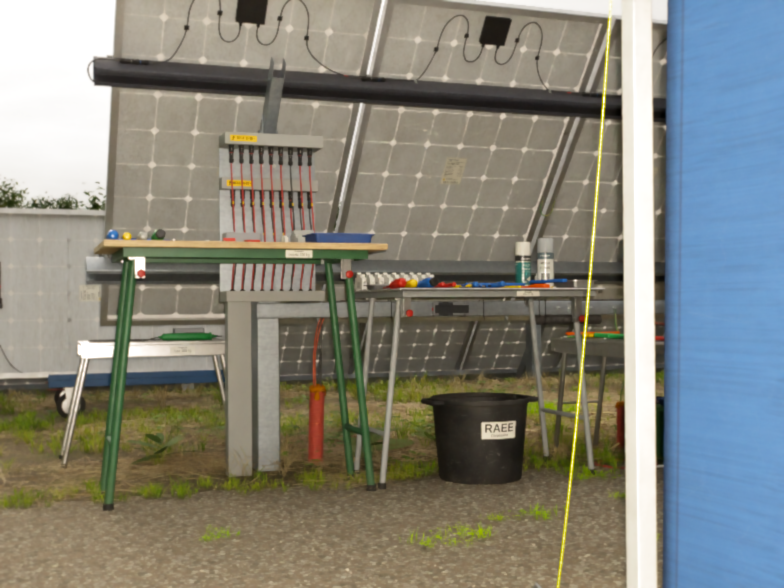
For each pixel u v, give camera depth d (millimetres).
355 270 4563
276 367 3915
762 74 1550
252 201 3754
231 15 3777
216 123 4044
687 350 1679
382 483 3491
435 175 4505
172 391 7200
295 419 5430
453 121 4349
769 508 1505
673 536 1700
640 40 1802
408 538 2669
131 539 2767
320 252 3308
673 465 1703
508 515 3045
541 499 3289
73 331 5865
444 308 4070
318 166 4306
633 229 1801
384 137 4304
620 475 3700
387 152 4357
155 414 5624
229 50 3863
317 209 4447
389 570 2426
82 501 3310
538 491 3429
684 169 1693
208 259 3600
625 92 1823
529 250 4111
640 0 1803
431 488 3499
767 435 1514
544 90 4315
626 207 1821
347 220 4530
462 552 2596
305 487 3535
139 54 3775
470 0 3996
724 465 1597
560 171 4642
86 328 5892
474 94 4133
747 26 1583
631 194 1806
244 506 3209
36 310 5813
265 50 3903
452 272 4722
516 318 5174
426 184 4523
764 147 1541
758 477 1529
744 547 1552
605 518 2992
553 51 4263
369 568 2445
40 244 5877
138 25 3704
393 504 3224
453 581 2326
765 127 1541
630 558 1814
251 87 3915
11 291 5783
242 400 3787
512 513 3073
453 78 4213
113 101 3824
